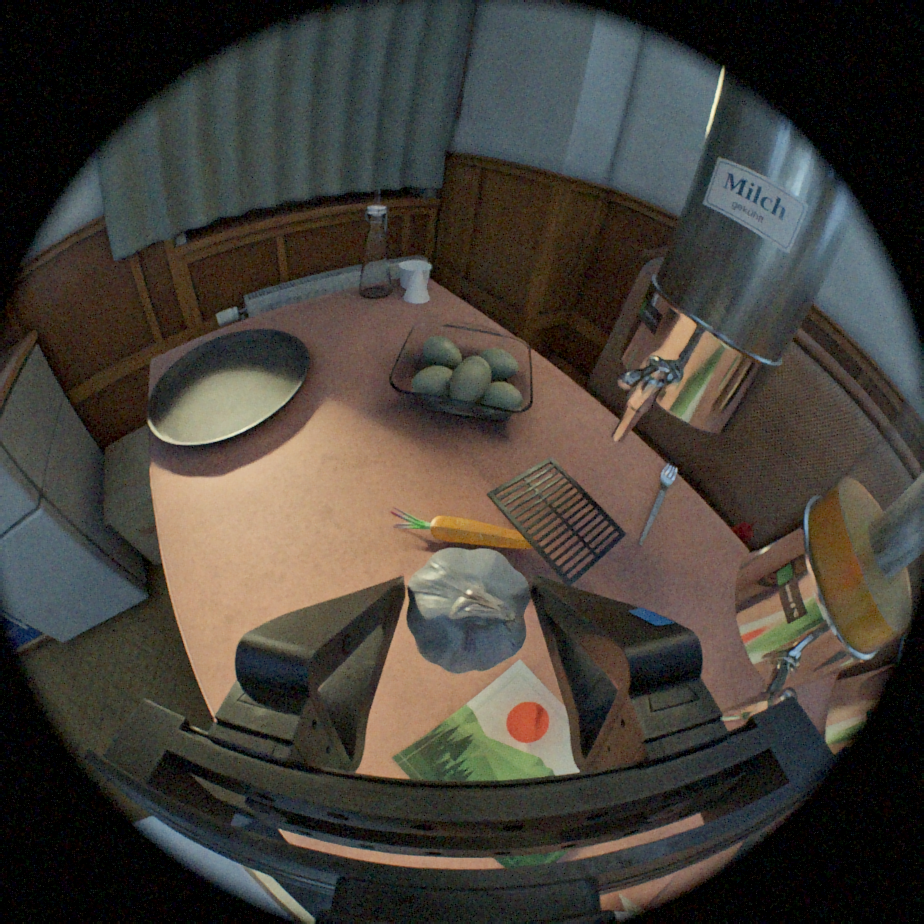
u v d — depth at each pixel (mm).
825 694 309
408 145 911
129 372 863
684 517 527
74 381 714
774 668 184
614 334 978
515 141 803
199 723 734
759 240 171
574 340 1316
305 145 702
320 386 615
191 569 375
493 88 714
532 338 1263
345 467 511
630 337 346
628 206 844
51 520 493
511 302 1179
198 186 603
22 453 412
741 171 148
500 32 528
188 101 374
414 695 335
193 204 639
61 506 556
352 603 100
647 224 842
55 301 509
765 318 208
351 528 452
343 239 1096
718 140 151
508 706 334
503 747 303
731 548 497
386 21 432
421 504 489
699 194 199
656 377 258
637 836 224
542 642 387
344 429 556
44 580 525
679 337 273
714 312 236
